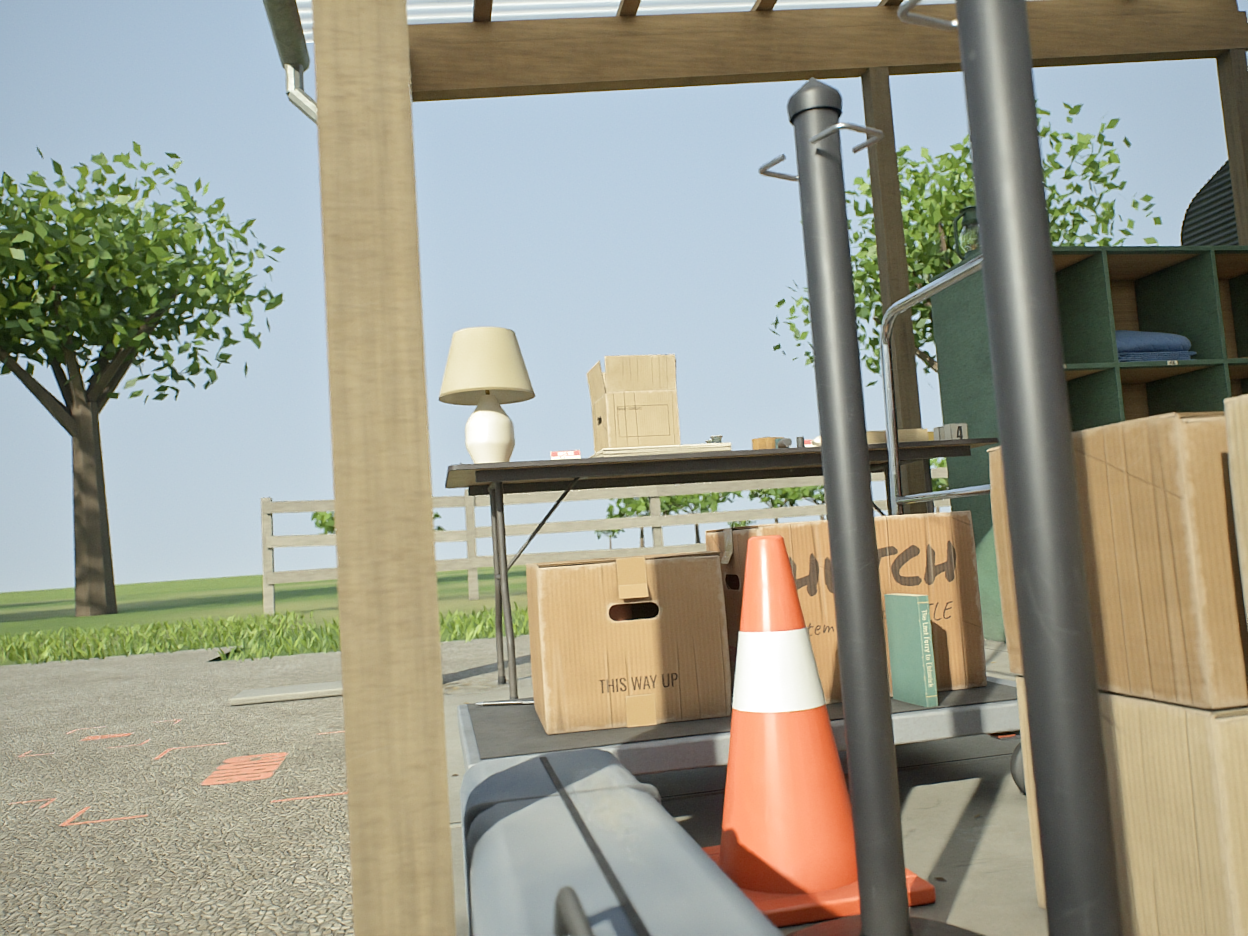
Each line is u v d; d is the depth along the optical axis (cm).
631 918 68.1
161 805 200.6
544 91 399.8
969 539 175.2
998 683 176.1
